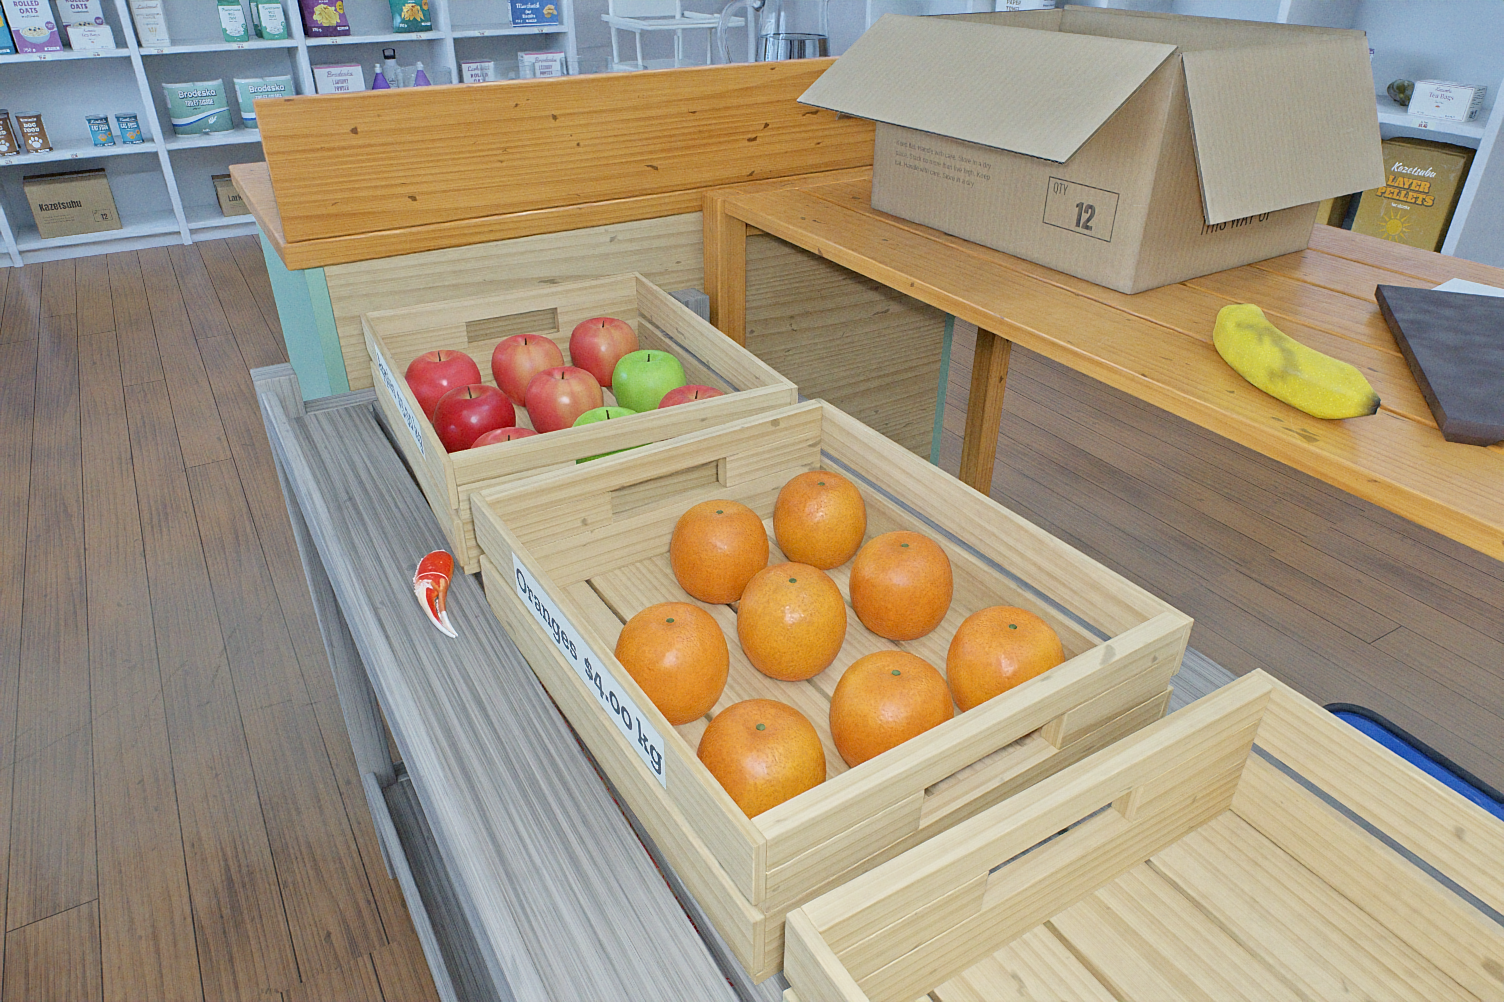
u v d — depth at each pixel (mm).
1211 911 505
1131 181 830
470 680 669
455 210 1066
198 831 1441
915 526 751
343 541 818
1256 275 916
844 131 1271
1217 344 737
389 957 1267
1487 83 2530
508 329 1157
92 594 1945
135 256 3891
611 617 717
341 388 1088
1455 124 2355
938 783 580
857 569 678
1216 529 2163
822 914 396
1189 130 810
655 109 1130
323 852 1410
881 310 1436
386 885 1362
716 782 457
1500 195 2419
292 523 1079
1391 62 2709
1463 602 1932
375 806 1220
